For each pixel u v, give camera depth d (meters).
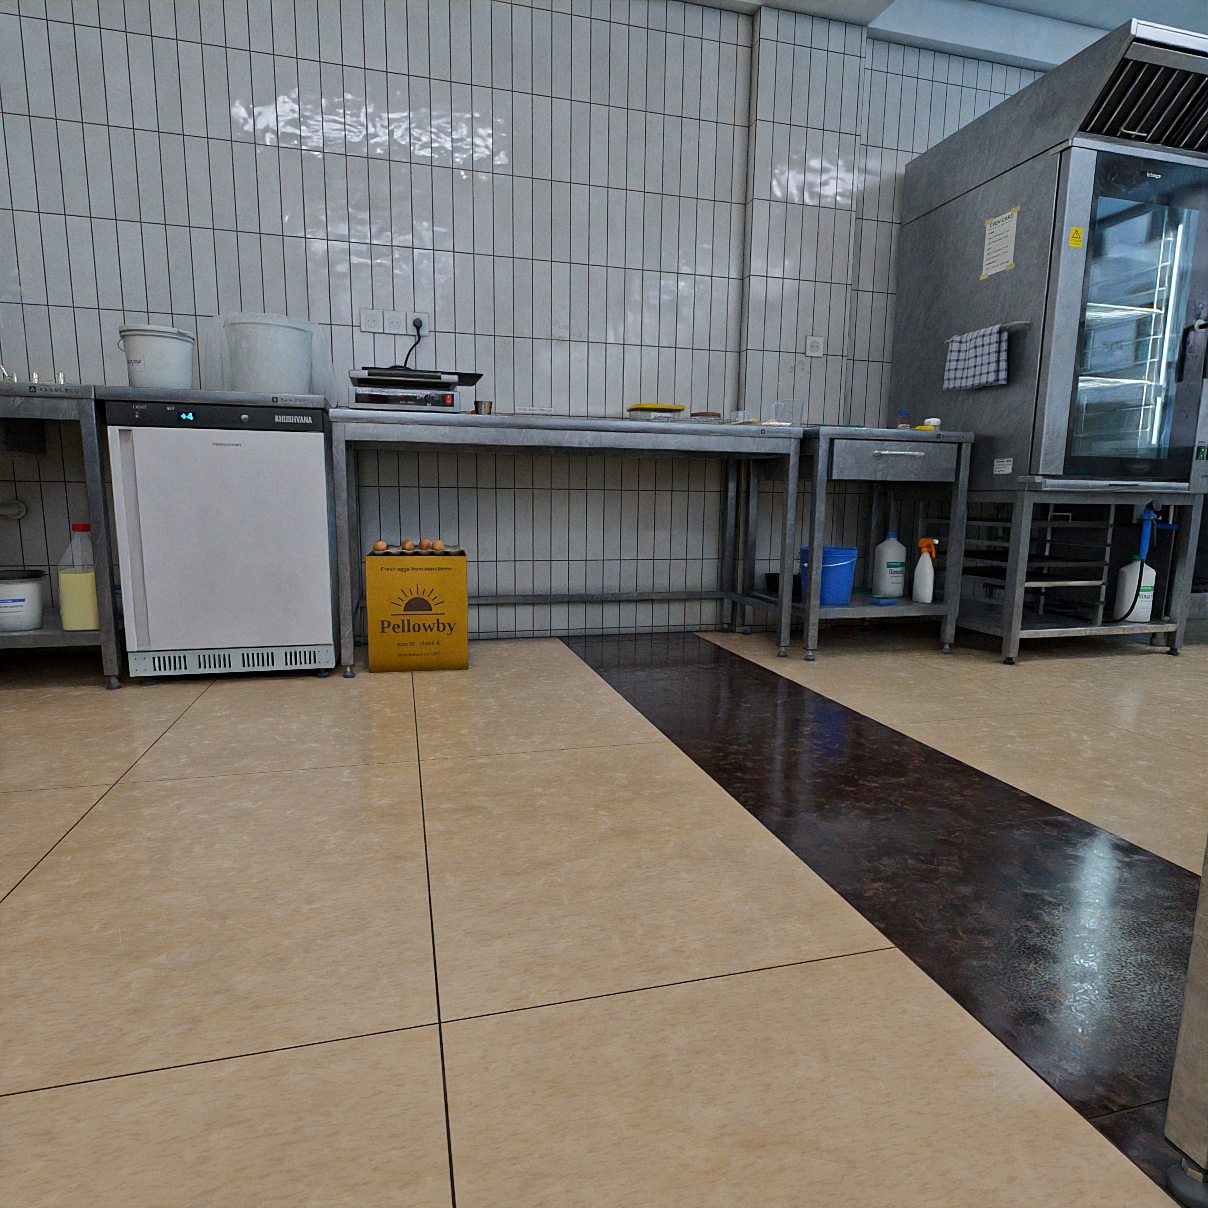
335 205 2.808
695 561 3.406
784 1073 0.814
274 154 2.732
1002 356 2.773
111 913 1.103
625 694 2.350
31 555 2.726
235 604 2.380
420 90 2.823
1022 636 2.841
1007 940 1.065
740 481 3.341
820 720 2.104
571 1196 0.668
